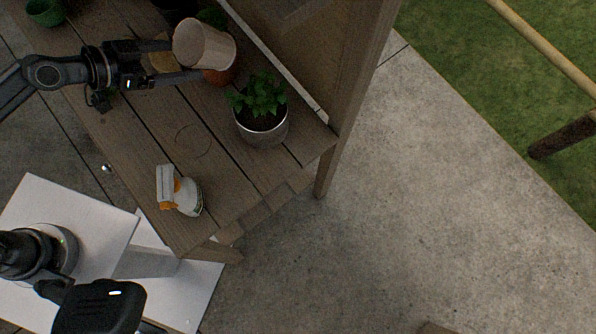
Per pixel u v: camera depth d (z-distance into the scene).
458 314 1.629
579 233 1.739
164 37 0.970
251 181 0.897
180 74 0.627
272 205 1.527
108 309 0.390
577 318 1.632
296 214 1.739
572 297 1.657
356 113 0.853
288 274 1.663
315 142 0.926
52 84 0.508
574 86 1.959
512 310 1.637
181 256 0.845
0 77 0.516
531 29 1.360
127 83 0.572
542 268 1.691
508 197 1.782
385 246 1.706
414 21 2.051
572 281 1.677
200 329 1.592
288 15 0.345
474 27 2.049
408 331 1.605
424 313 1.627
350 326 1.607
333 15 0.610
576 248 1.719
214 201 0.881
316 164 1.809
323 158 1.195
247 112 0.845
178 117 0.938
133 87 0.589
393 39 2.016
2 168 1.772
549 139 1.684
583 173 1.823
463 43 2.018
